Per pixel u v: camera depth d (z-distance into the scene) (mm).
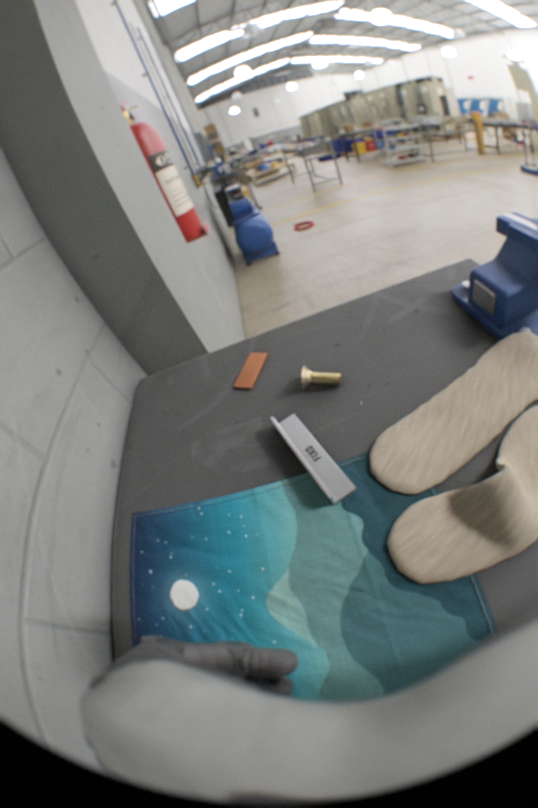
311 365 410
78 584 196
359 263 2324
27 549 166
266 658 58
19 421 239
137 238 416
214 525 271
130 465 370
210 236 2223
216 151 7839
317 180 5529
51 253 378
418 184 3630
